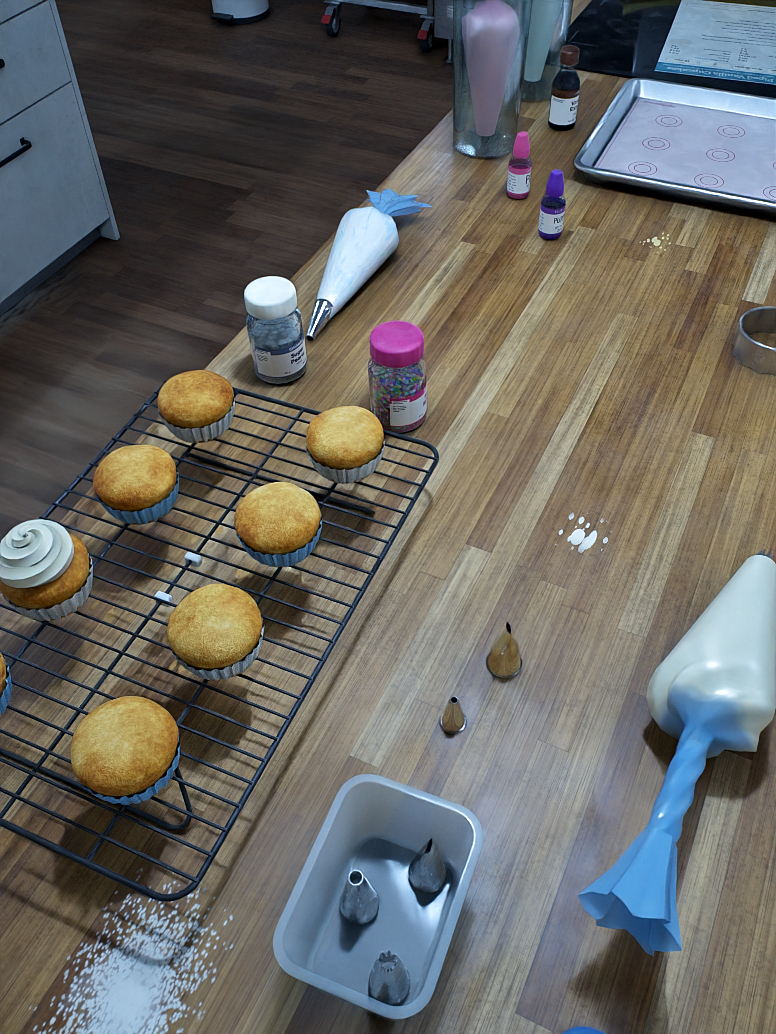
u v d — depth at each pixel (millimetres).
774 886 552
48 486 2081
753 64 1327
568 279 984
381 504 702
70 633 629
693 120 1211
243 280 2615
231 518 764
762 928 536
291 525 634
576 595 701
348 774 607
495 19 1054
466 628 683
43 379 2339
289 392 870
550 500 768
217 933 542
